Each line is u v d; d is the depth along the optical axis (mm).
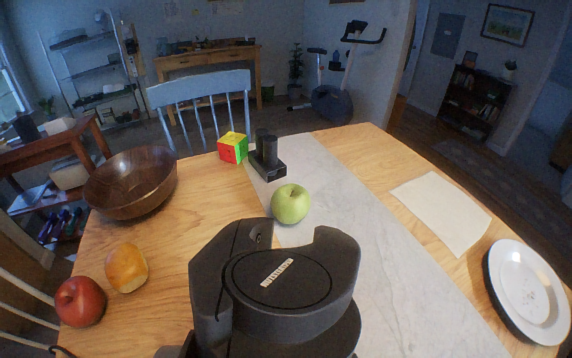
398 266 270
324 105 2154
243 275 66
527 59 1169
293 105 2820
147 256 303
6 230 680
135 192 417
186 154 1903
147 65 2302
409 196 386
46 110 1752
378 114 1870
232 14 2265
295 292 59
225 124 2387
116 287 230
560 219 911
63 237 995
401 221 339
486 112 1716
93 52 1931
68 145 719
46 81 1844
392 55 1492
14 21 1251
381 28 1488
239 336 52
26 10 1262
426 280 244
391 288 245
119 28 1639
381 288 248
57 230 981
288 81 3132
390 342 189
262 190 421
